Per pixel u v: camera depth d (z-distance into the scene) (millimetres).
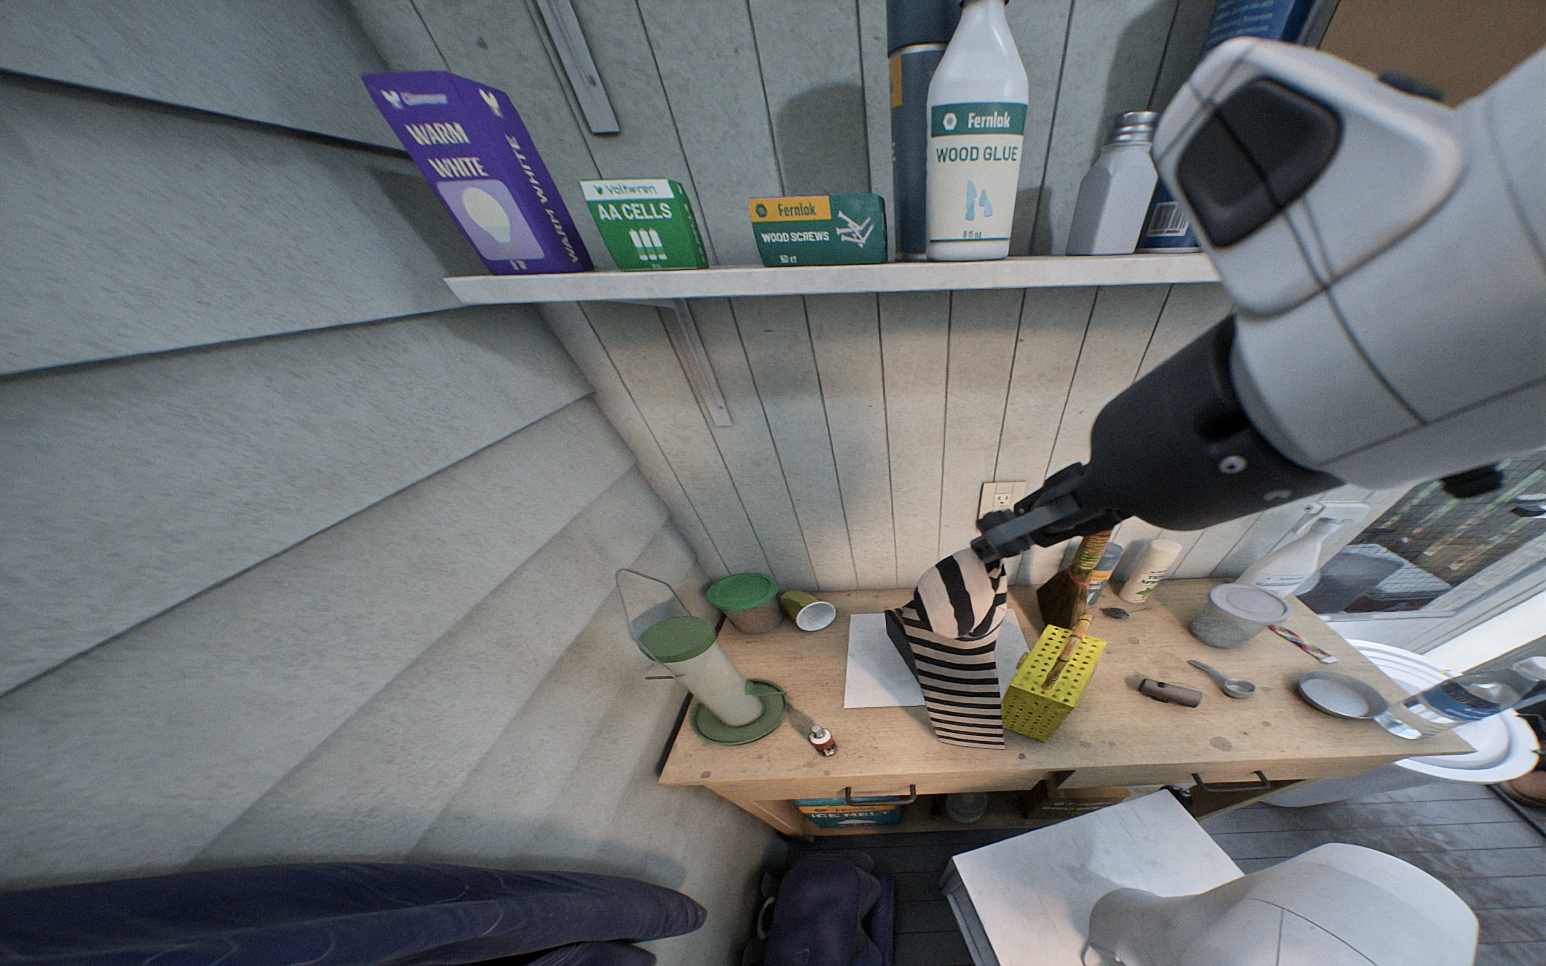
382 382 335
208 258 250
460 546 385
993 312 512
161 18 239
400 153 363
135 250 226
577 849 493
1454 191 74
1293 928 312
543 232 331
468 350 407
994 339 536
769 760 627
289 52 292
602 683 551
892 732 658
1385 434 97
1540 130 66
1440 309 79
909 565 877
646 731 634
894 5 277
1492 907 1142
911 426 628
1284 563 774
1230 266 102
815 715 685
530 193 320
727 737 653
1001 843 676
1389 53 296
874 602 900
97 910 181
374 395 329
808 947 799
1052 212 440
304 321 287
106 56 220
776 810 966
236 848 250
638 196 311
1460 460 100
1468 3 281
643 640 496
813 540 810
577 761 511
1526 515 933
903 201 351
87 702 207
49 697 199
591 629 546
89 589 206
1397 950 291
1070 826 693
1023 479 712
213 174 257
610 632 578
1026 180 420
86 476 209
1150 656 766
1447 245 76
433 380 372
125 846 211
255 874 233
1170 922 435
